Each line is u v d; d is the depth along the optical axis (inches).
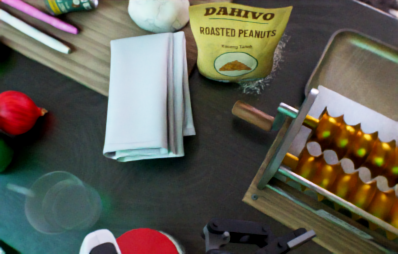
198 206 25.01
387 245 23.27
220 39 22.32
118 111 23.88
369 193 18.59
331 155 22.69
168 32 26.86
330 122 19.90
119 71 25.44
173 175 25.69
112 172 25.97
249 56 23.23
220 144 26.14
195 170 25.71
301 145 22.85
